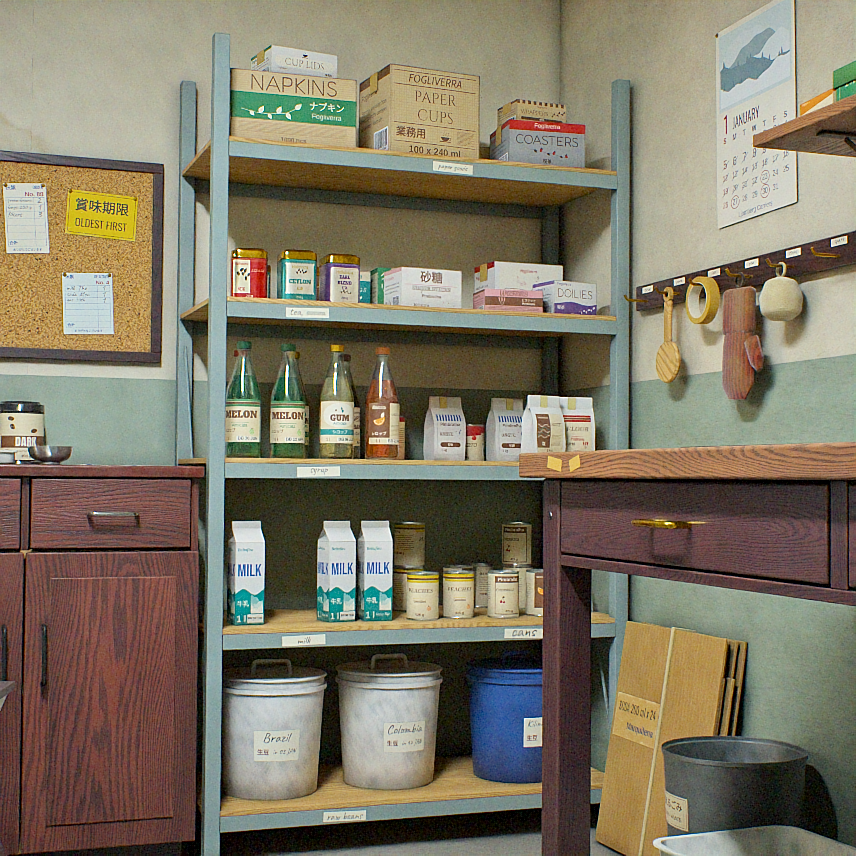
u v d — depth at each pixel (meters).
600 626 3.442
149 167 3.534
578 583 2.228
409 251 3.785
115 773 3.029
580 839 2.216
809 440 2.813
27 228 3.434
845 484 1.543
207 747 3.111
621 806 3.261
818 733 2.767
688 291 3.143
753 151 3.016
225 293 3.154
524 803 3.361
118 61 3.537
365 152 3.277
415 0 3.812
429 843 3.329
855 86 2.247
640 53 3.510
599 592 3.660
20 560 2.979
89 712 3.014
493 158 3.599
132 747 3.043
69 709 3.000
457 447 3.655
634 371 3.507
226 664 3.585
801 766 2.661
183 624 3.091
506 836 3.400
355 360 3.725
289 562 3.648
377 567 3.346
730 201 3.098
